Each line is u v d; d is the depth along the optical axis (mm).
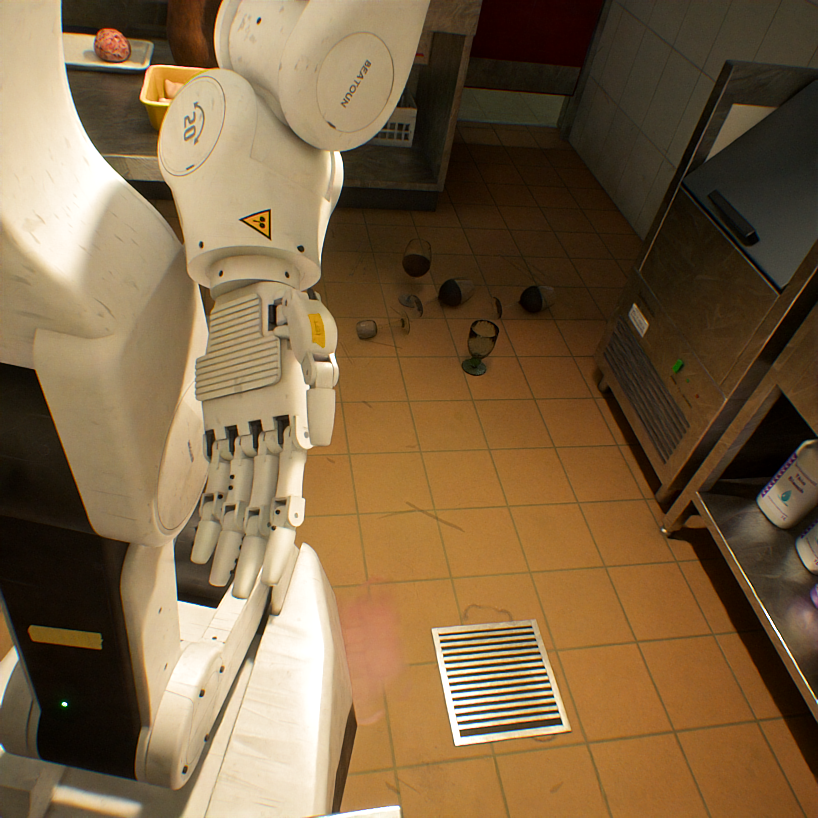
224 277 392
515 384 2140
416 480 1811
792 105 1542
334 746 1038
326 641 1068
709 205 1573
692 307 1642
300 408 375
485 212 2898
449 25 2259
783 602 1454
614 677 1495
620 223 2996
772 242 1419
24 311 360
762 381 1424
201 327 501
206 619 1043
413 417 1975
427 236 2695
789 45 2100
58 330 367
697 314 1624
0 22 278
